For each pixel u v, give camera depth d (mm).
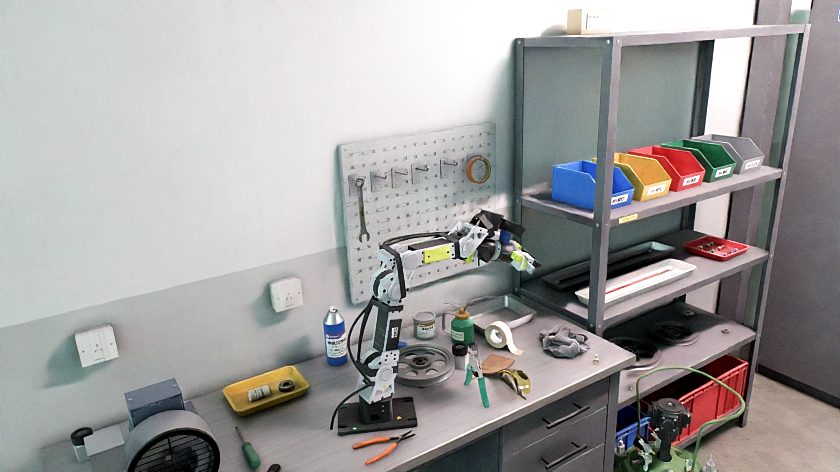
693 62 2657
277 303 1815
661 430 2067
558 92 2268
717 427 2740
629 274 2358
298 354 1946
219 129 1633
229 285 1761
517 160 2208
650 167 2234
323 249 1898
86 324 1576
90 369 1610
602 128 1850
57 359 1560
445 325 2145
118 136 1505
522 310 2195
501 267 2340
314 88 1748
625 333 2756
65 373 1579
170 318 1692
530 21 2111
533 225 2376
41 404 1566
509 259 1732
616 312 2122
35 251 1471
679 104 2679
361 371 1567
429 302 2188
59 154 1446
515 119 2171
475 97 2067
